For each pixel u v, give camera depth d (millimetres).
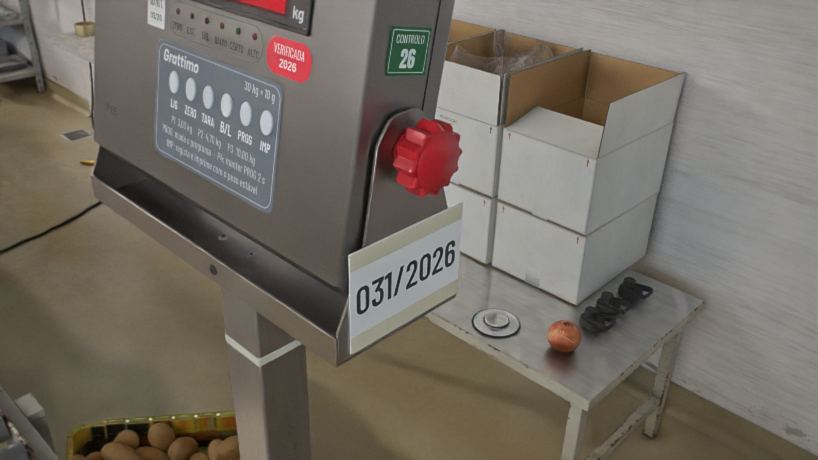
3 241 3246
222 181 529
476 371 2552
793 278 1989
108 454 1995
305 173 465
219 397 2409
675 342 2108
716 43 1926
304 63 448
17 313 2786
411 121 450
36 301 2856
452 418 2349
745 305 2112
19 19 4705
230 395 2418
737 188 2015
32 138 4270
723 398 2265
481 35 2271
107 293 2914
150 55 570
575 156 1856
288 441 706
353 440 2256
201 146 541
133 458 2006
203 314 2806
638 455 2229
